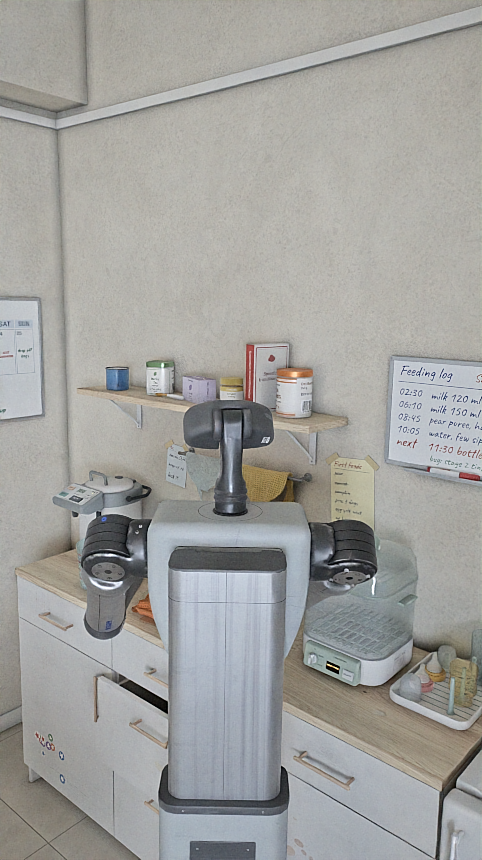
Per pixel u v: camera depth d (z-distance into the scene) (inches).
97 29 97.46
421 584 74.90
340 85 73.57
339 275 76.61
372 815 60.11
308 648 70.34
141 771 78.27
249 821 47.20
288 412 77.05
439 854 57.09
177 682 46.05
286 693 66.37
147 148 94.03
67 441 115.55
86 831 92.97
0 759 106.84
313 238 78.24
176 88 89.09
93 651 85.52
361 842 61.32
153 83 91.68
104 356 106.27
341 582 53.20
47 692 94.15
